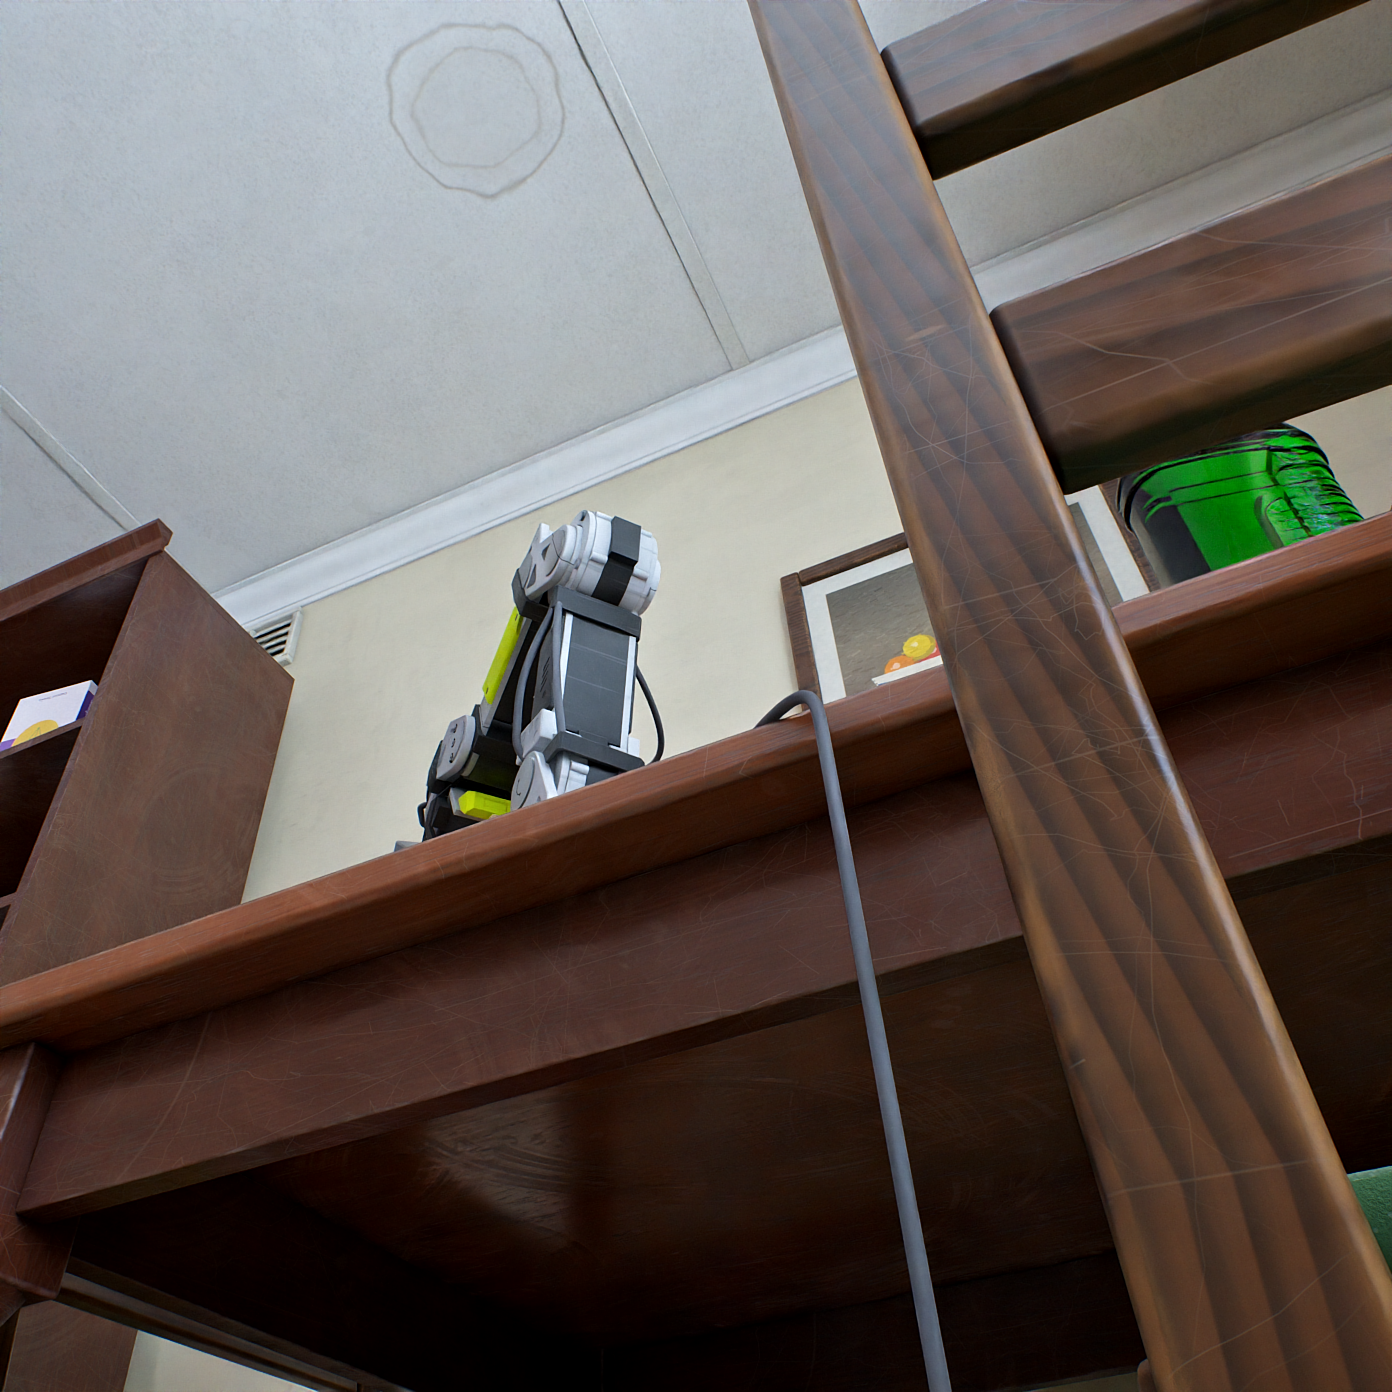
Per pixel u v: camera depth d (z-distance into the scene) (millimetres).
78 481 2214
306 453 2204
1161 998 150
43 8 1657
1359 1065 758
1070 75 274
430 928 583
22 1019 622
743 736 524
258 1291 756
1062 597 187
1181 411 212
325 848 1877
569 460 2214
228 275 1950
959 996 663
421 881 557
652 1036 502
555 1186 821
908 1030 688
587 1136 766
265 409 2133
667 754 1690
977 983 654
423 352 2070
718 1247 926
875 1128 784
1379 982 681
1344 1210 131
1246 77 1820
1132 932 156
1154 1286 133
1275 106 1854
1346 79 1831
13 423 2123
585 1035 516
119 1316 839
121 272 1935
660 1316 1040
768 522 1923
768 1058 703
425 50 1724
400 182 1858
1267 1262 130
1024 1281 1002
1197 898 155
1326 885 604
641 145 1835
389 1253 888
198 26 1684
